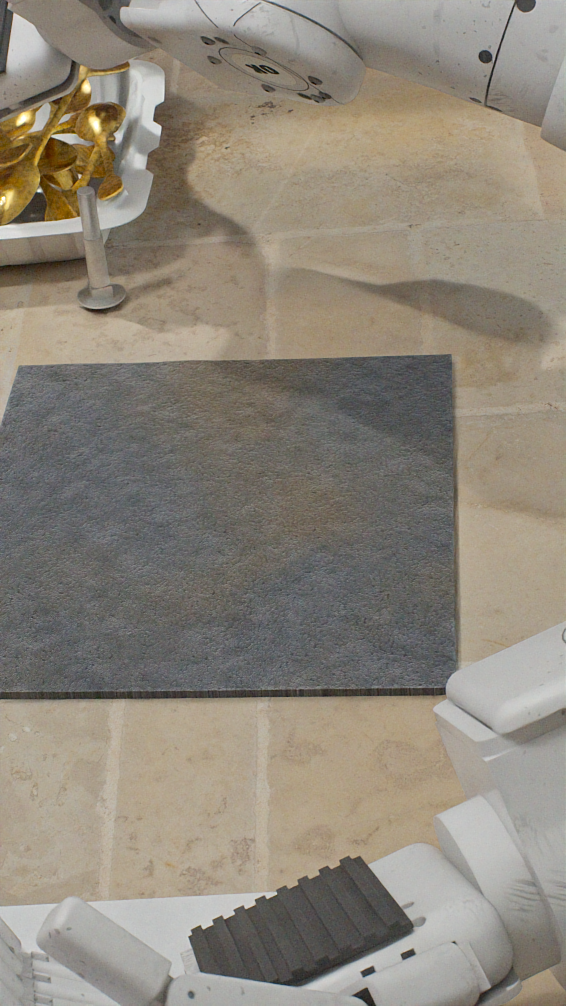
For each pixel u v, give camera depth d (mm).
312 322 951
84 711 745
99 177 1064
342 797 699
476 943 507
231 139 1111
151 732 733
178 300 977
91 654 764
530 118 808
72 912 434
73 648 767
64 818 701
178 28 816
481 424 874
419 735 721
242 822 693
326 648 757
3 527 833
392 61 809
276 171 1076
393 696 739
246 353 934
